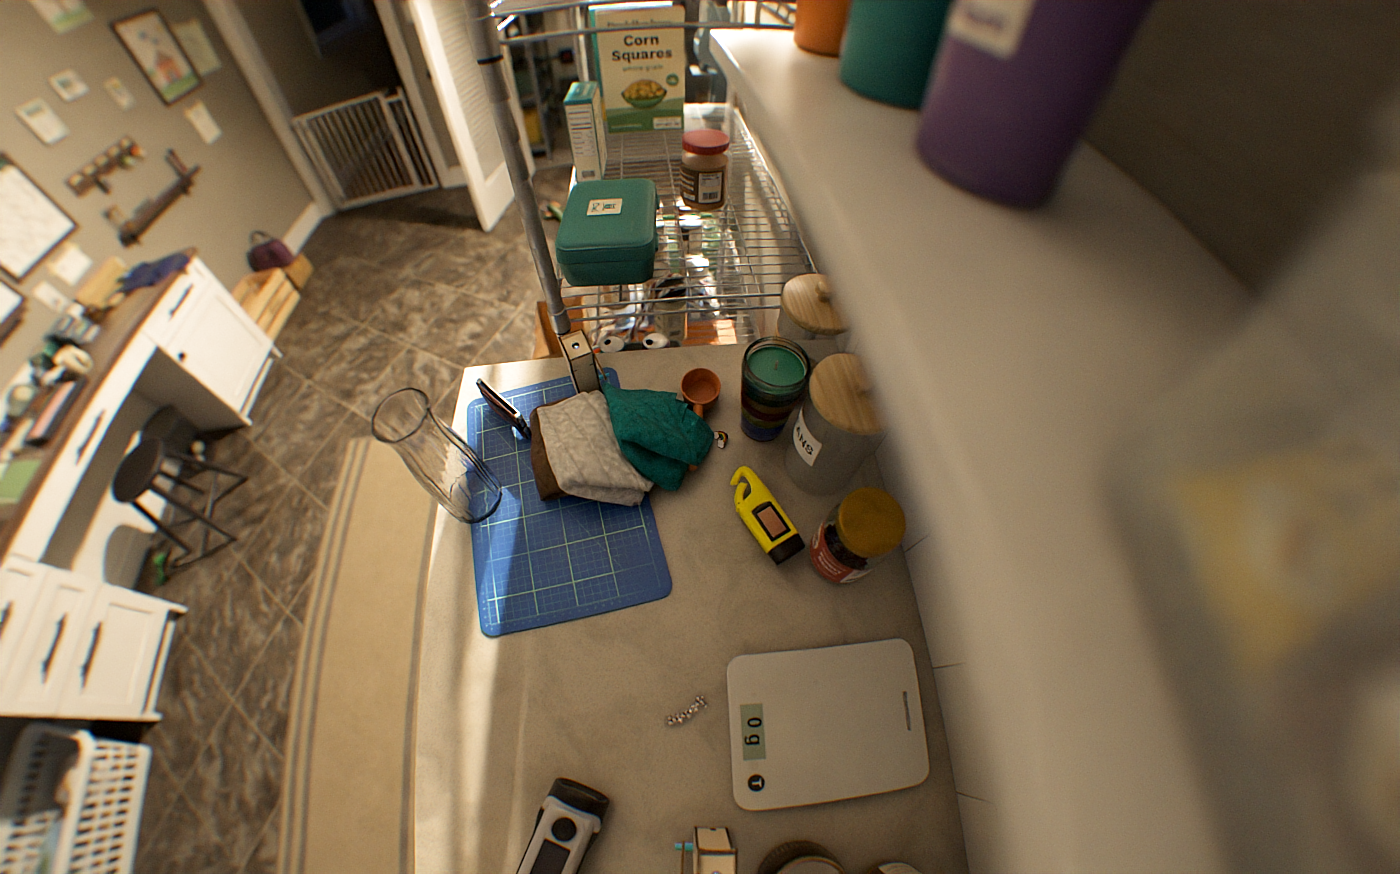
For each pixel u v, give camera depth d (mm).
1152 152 173
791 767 403
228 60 1671
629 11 766
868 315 128
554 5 322
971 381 103
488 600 512
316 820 966
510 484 594
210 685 1147
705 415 650
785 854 341
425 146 3287
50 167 932
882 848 363
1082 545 79
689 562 541
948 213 144
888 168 161
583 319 696
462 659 477
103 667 896
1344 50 76
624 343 1017
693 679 470
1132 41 90
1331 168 93
